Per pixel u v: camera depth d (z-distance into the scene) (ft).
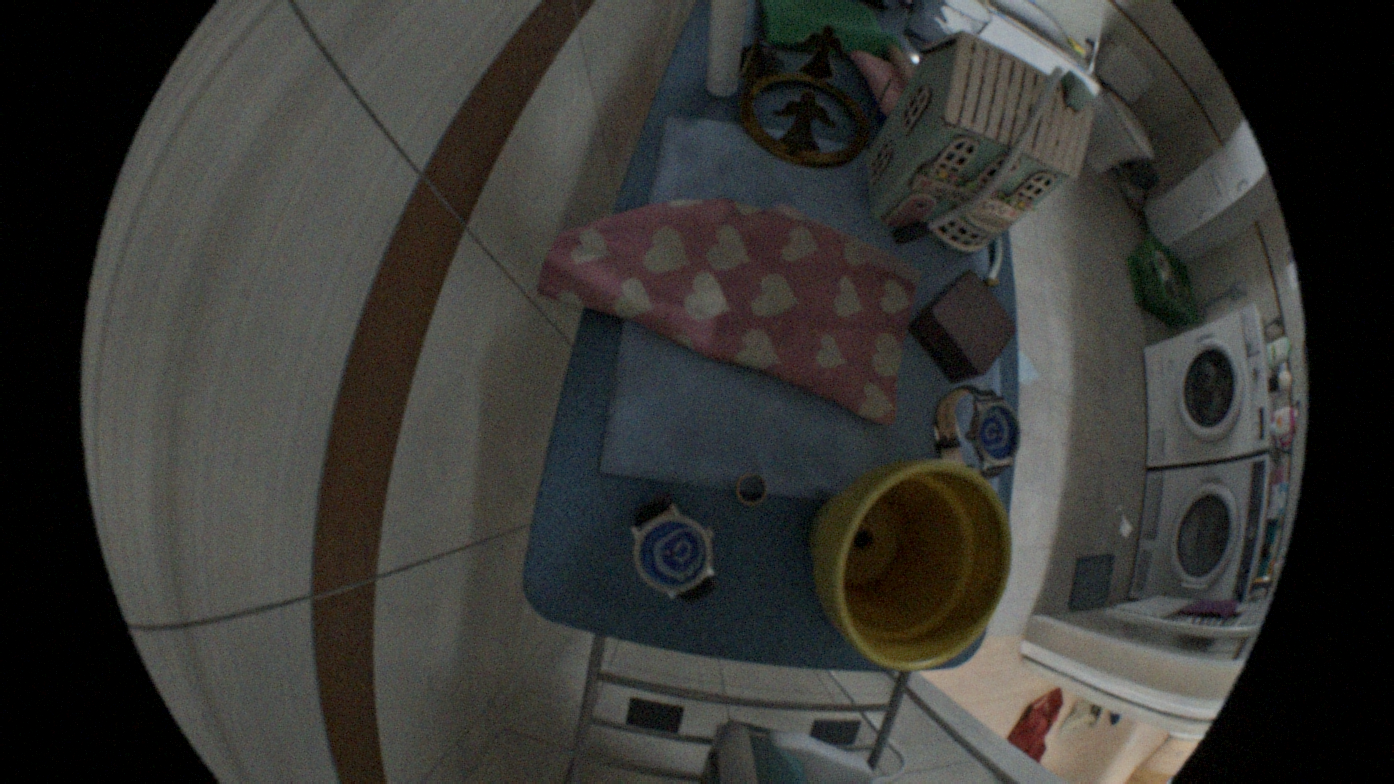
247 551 0.276
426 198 0.530
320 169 0.316
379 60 0.325
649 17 1.242
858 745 0.789
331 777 0.299
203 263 0.190
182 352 0.182
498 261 0.814
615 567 0.813
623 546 0.822
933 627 0.581
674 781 1.120
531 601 0.795
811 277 0.876
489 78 0.565
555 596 0.797
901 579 0.736
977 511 0.592
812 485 0.851
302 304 0.351
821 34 0.875
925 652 0.525
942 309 0.810
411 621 0.650
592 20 0.841
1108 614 2.669
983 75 0.518
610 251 0.853
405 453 0.617
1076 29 3.326
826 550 0.566
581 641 2.177
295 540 0.366
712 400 0.880
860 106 1.061
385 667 0.547
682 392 0.881
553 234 1.061
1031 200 0.720
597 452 0.856
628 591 0.805
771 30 1.055
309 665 0.351
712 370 0.892
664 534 0.653
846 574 0.789
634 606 0.799
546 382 1.259
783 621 0.799
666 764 1.219
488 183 0.692
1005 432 0.694
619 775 1.100
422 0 0.330
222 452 0.248
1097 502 3.810
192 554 0.183
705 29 1.115
